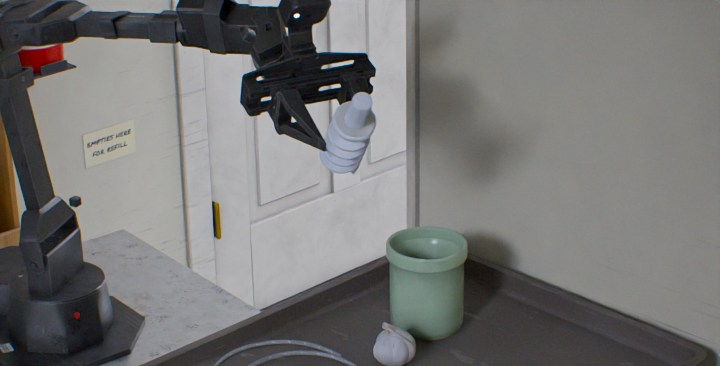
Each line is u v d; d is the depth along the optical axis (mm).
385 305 2088
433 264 1952
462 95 2115
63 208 2122
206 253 3756
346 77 1812
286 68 1805
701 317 1940
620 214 1982
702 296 1929
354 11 3883
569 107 1989
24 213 2083
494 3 2026
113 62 3429
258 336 2009
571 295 2044
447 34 2101
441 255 2038
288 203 3934
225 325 2195
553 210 2061
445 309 1987
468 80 2099
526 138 2057
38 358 2103
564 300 2044
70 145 3415
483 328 2028
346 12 3865
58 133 3385
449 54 2110
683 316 1959
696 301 1938
